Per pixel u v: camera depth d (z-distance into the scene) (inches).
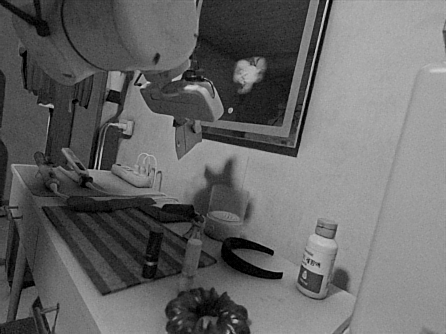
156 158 42.85
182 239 21.51
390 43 19.87
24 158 92.20
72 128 100.81
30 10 11.75
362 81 21.08
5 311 46.33
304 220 23.65
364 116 20.76
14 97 86.86
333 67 22.89
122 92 54.73
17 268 36.66
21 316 45.97
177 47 10.50
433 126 7.94
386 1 20.30
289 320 13.97
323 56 23.63
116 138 55.01
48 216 20.75
